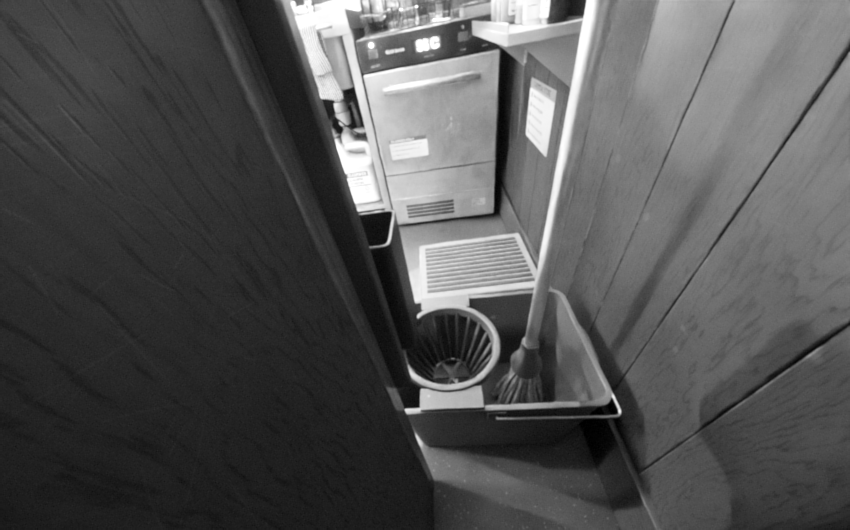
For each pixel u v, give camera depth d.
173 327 0.080
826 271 0.215
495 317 0.701
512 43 0.490
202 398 0.087
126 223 0.071
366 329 0.248
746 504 0.295
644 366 0.436
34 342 0.053
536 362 0.588
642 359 0.439
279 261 0.133
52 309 0.056
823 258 0.216
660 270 0.384
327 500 0.157
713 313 0.312
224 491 0.092
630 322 0.460
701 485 0.349
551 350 0.689
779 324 0.250
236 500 0.096
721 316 0.303
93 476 0.060
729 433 0.306
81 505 0.058
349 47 0.949
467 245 0.875
